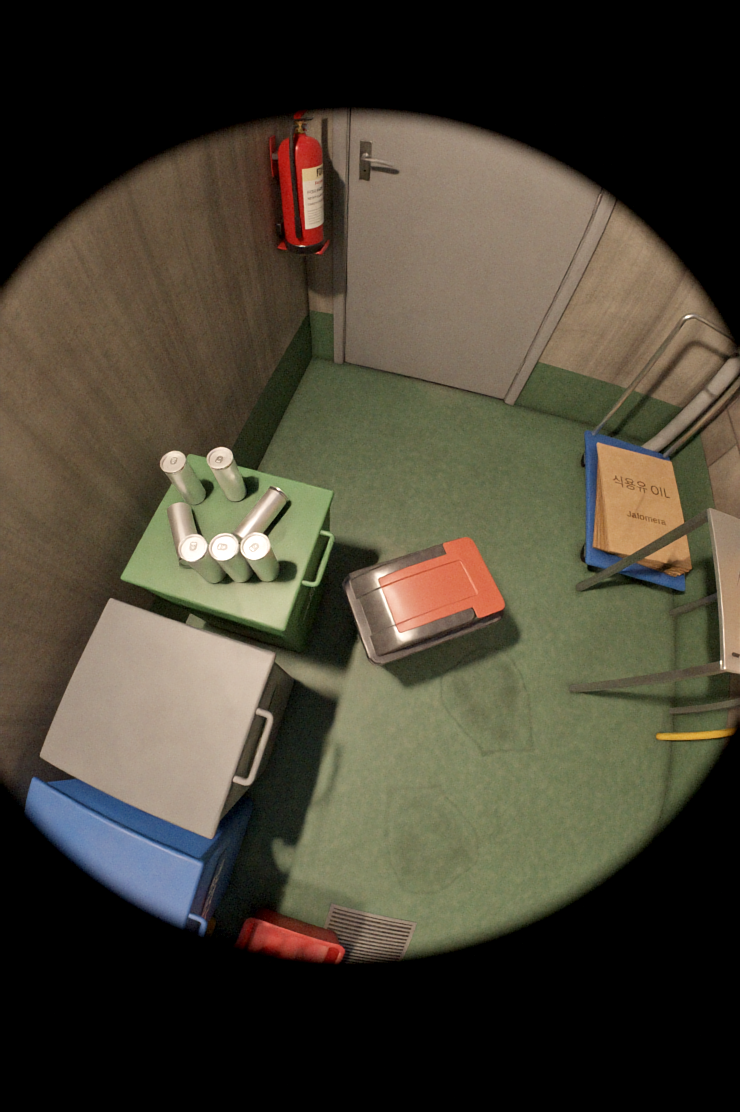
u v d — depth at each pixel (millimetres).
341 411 1940
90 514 828
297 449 1829
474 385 1980
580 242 1221
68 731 721
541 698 1376
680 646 1430
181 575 879
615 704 1365
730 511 1319
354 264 1568
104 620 826
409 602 1018
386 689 1381
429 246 1414
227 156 840
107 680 771
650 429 1845
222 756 721
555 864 1124
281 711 1240
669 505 1519
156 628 824
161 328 877
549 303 1471
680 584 1427
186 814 671
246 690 777
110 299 696
